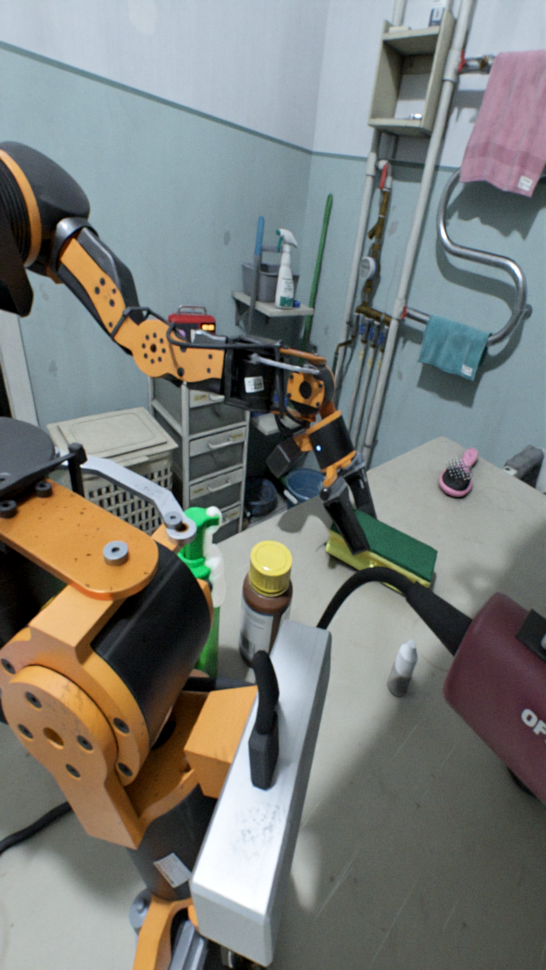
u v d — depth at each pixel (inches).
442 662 18.13
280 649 6.57
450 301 56.62
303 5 58.40
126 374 61.89
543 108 41.24
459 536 25.98
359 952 10.55
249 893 4.10
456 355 53.99
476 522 27.63
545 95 40.83
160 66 49.35
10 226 16.84
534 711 4.77
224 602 18.56
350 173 64.44
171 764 5.95
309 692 5.94
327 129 65.98
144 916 6.69
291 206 70.67
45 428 56.77
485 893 11.97
